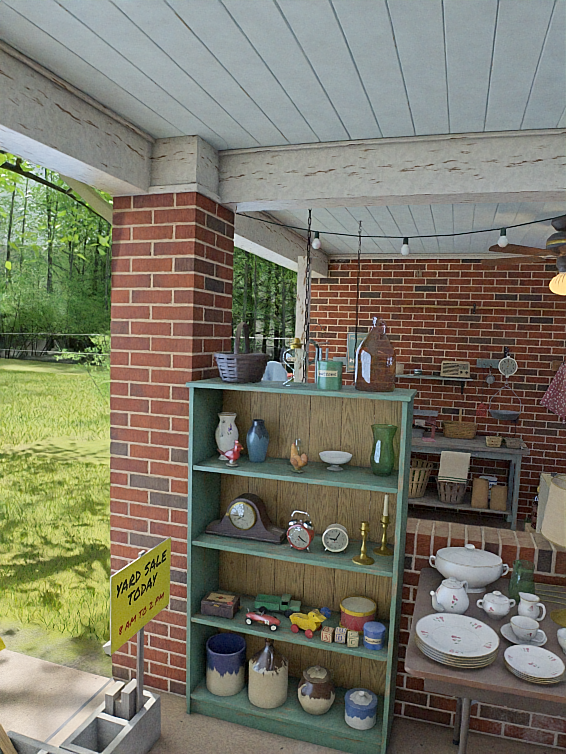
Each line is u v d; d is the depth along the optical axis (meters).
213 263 2.481
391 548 2.274
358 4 1.315
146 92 1.862
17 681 2.523
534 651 1.601
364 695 2.218
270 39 1.497
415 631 1.677
